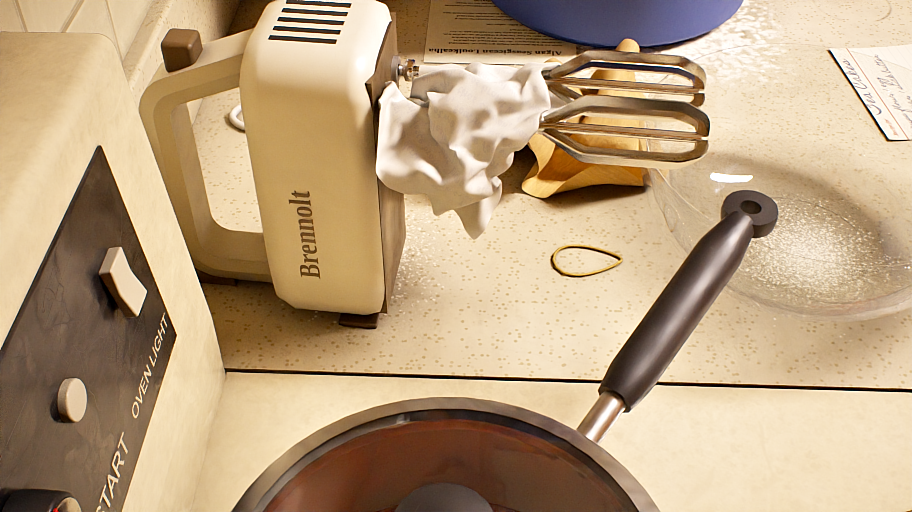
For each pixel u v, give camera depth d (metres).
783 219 0.712
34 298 0.374
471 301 0.655
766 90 0.824
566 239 0.697
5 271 0.358
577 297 0.658
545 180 0.740
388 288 0.628
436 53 0.861
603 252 0.688
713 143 0.774
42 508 0.345
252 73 0.520
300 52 0.518
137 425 0.464
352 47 0.520
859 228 0.706
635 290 0.663
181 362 0.527
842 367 0.616
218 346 0.592
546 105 0.537
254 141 0.546
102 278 0.430
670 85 0.561
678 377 0.610
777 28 0.892
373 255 0.592
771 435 0.580
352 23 0.536
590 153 0.521
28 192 0.379
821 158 0.761
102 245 0.433
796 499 0.550
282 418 0.589
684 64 0.550
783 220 0.711
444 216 0.714
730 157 0.762
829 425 0.585
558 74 0.565
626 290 0.663
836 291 0.662
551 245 0.693
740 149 0.769
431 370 0.614
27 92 0.420
